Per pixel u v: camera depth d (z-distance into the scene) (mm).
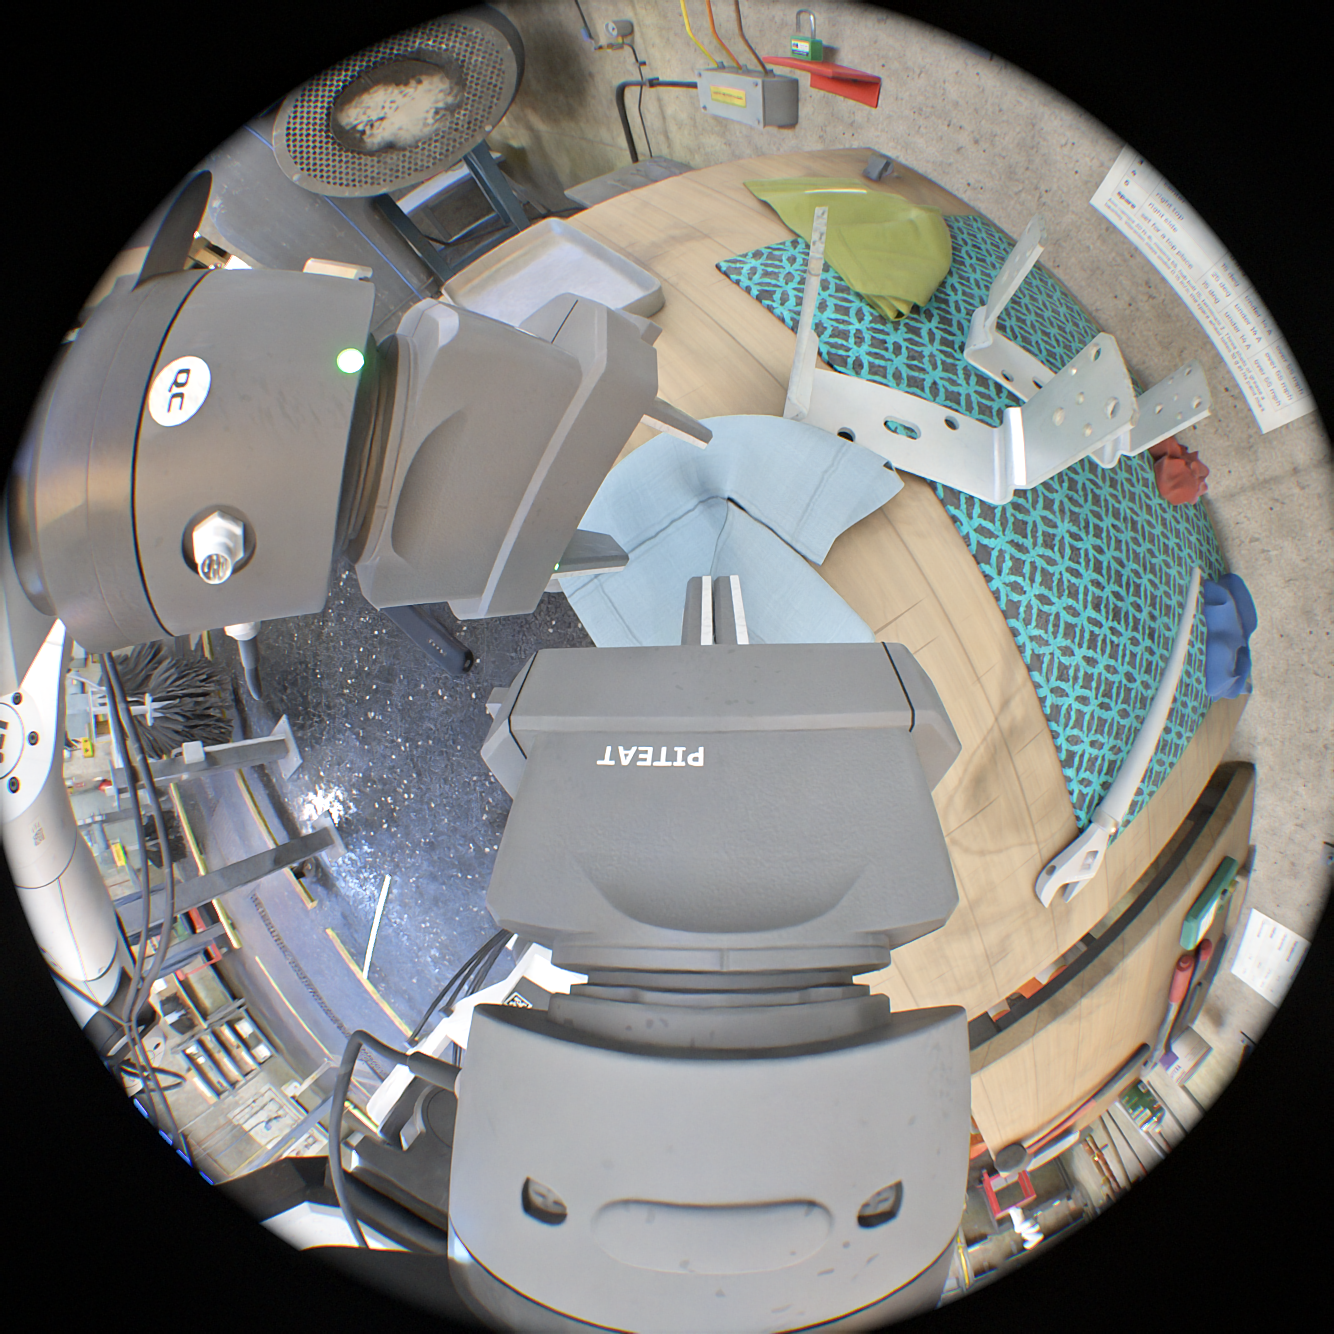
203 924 1729
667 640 229
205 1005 1541
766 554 191
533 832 65
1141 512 170
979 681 206
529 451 94
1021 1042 196
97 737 471
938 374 197
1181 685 165
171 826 1537
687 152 401
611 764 75
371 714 1290
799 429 179
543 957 419
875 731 75
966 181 144
